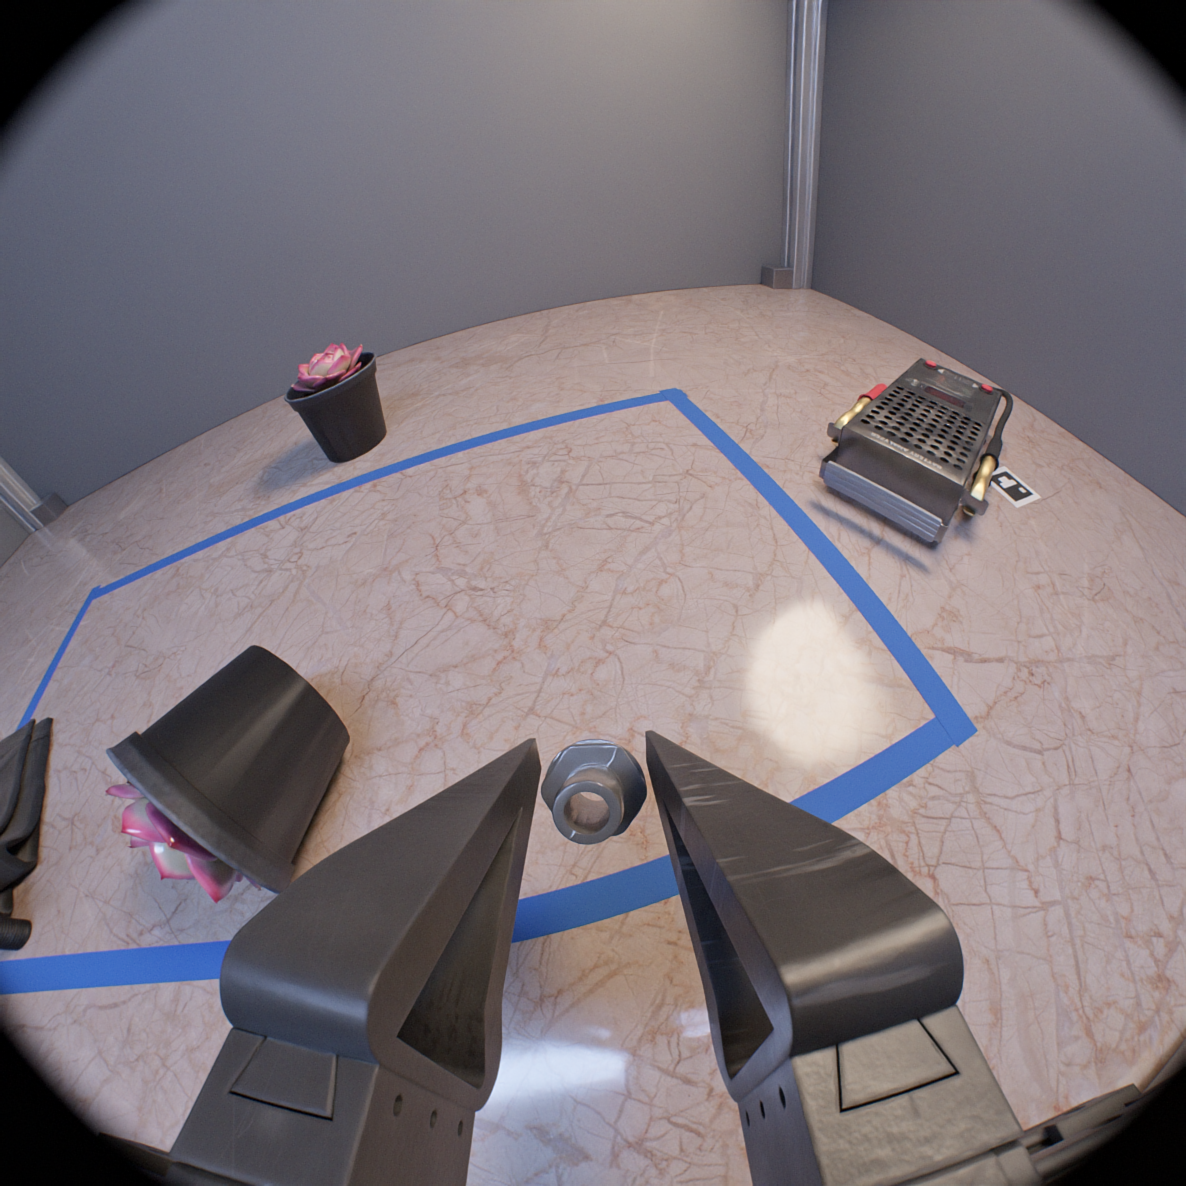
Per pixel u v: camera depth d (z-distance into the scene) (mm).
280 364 521
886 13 275
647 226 557
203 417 515
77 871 135
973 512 246
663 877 148
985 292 364
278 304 464
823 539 254
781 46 380
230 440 477
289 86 290
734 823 60
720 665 208
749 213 570
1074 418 320
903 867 135
